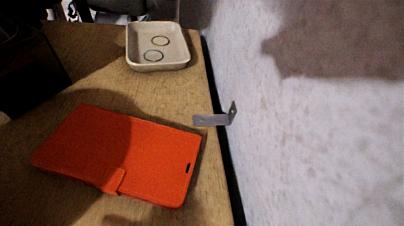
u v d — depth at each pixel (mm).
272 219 150
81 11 421
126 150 195
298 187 120
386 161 71
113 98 255
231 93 250
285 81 133
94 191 181
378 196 74
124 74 287
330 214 96
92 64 291
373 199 75
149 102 258
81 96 250
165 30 368
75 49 309
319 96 103
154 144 203
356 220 82
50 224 160
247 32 198
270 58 153
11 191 172
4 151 193
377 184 74
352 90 84
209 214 181
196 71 313
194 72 311
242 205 213
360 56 80
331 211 95
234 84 238
